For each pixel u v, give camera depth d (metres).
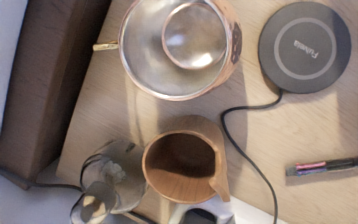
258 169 0.309
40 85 0.282
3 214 0.324
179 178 0.301
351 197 0.305
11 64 0.271
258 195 0.330
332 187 0.306
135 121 0.333
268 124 0.299
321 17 0.244
